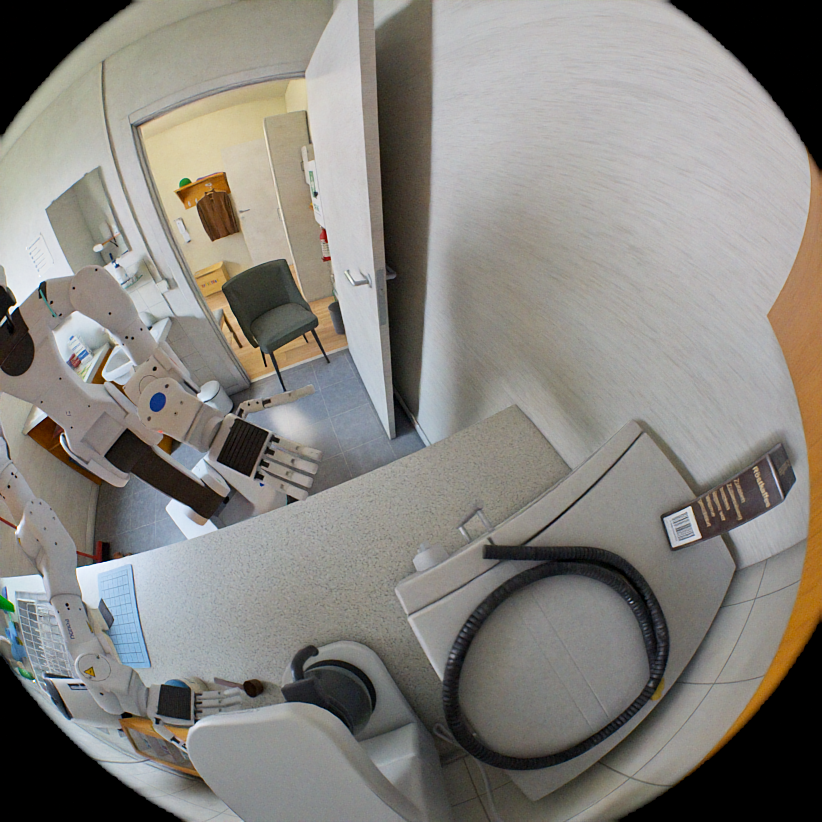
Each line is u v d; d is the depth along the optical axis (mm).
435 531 467
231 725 76
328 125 639
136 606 291
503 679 141
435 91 388
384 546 450
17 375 147
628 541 208
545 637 162
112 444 430
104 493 1228
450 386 1017
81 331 877
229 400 1750
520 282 501
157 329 1130
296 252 2288
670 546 187
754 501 88
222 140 1920
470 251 604
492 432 611
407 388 1568
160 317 1193
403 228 867
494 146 372
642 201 206
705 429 224
